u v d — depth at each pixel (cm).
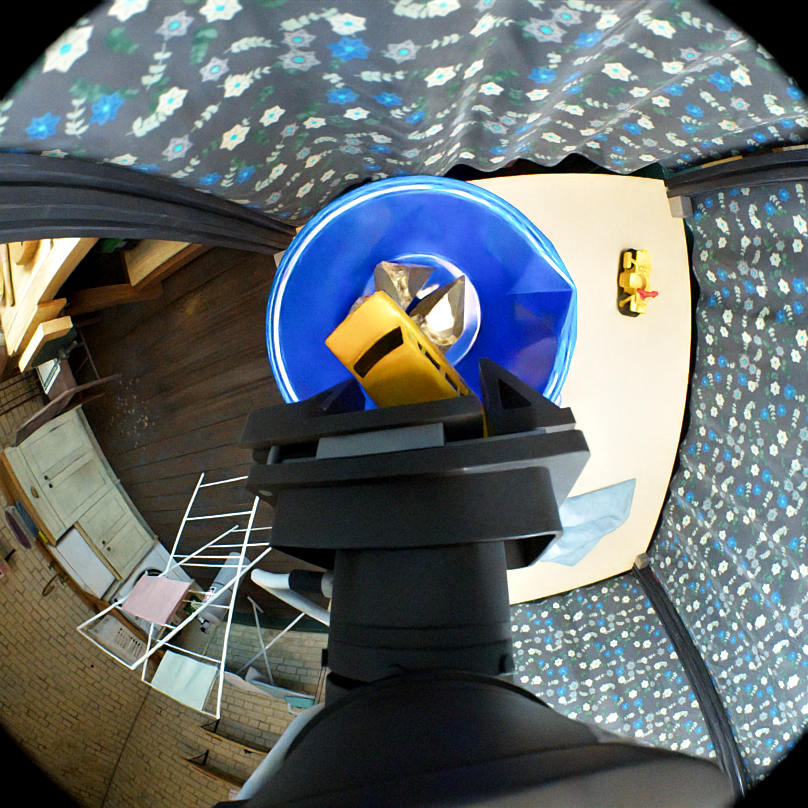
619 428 54.0
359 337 12.5
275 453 9.7
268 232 32.6
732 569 34.3
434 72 12.7
